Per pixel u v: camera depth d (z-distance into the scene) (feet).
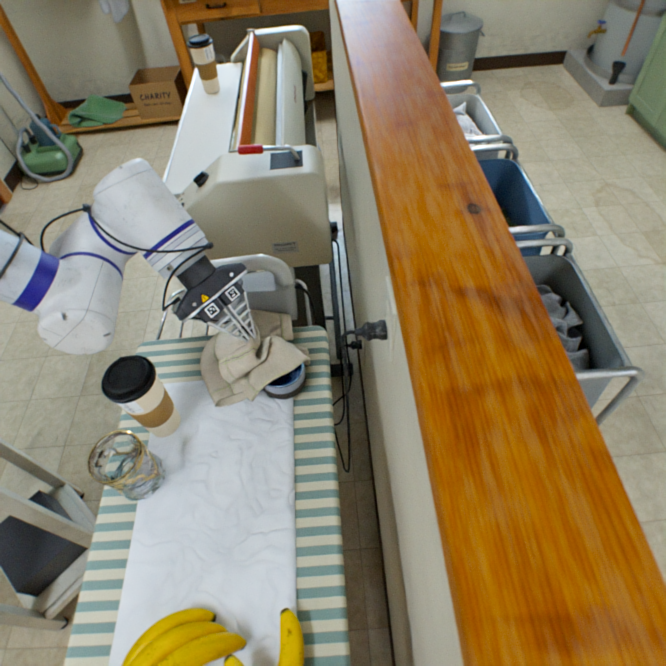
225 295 2.473
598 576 0.972
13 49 9.830
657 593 0.942
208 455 2.499
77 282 2.066
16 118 9.789
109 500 2.395
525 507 1.074
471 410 1.239
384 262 2.183
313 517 2.267
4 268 1.846
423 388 1.293
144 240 2.222
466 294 1.491
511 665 0.891
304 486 2.366
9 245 1.876
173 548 2.215
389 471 2.923
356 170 3.463
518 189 4.935
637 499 4.864
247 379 2.681
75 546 4.358
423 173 1.912
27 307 1.991
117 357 6.611
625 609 0.930
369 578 4.625
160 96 10.131
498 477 1.123
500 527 1.052
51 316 1.960
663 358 5.898
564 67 11.001
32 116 8.802
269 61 5.206
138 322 6.991
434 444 1.189
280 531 2.227
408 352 1.417
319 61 9.135
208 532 2.249
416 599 2.041
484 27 10.442
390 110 2.255
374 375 3.540
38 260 1.954
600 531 1.027
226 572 2.131
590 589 0.959
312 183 3.466
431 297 1.494
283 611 1.954
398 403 2.123
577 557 0.999
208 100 4.986
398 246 1.653
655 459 5.109
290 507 2.295
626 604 0.936
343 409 5.505
